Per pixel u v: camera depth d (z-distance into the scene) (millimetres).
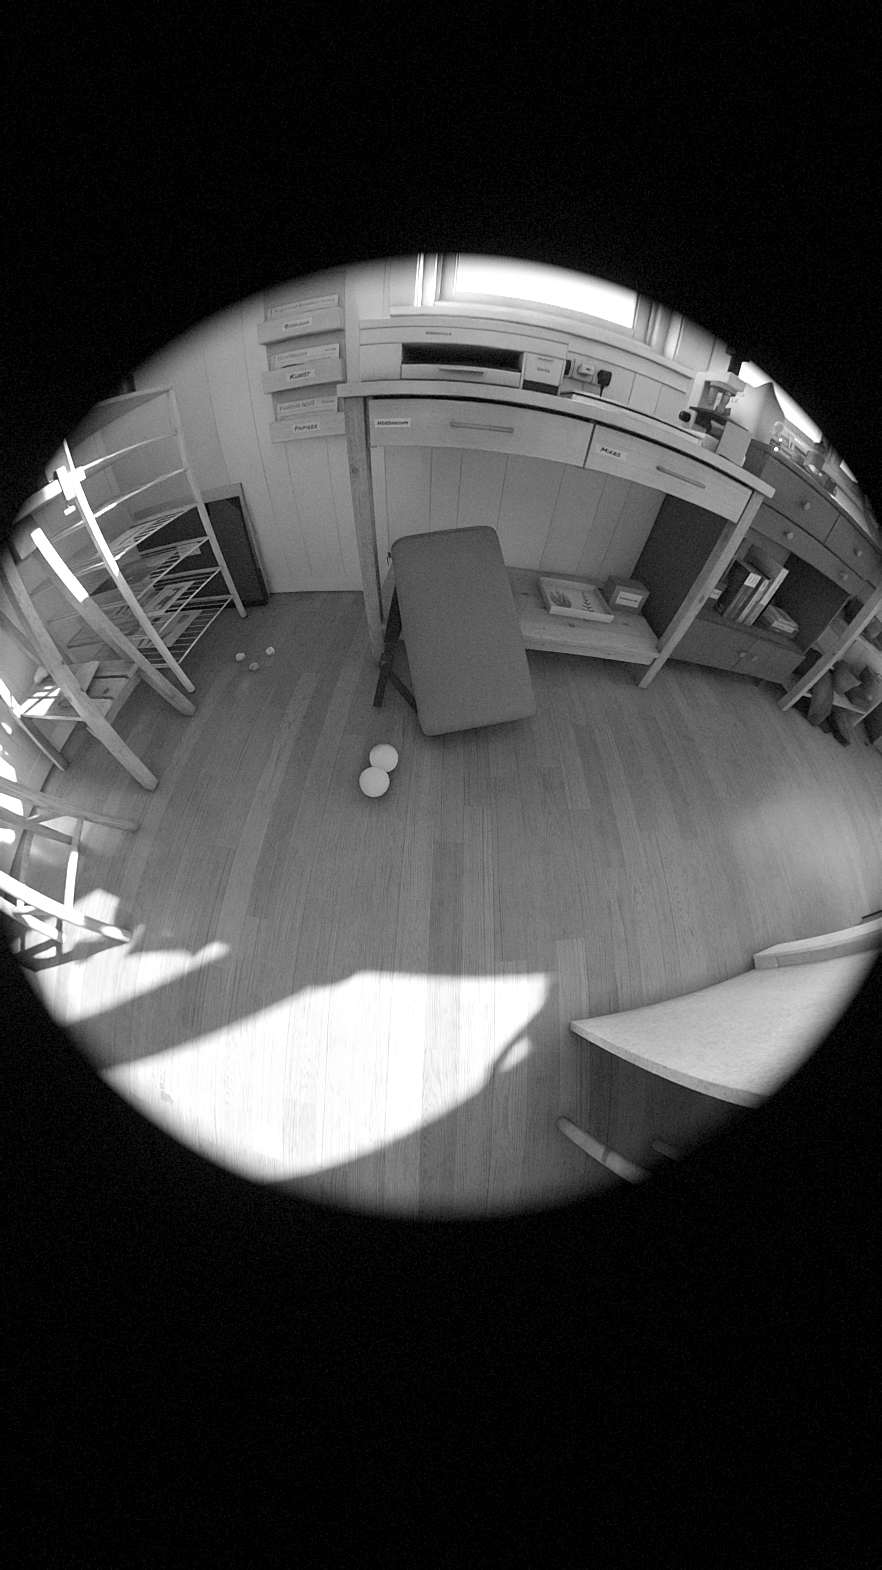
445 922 568
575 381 572
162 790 670
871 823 686
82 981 348
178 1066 318
